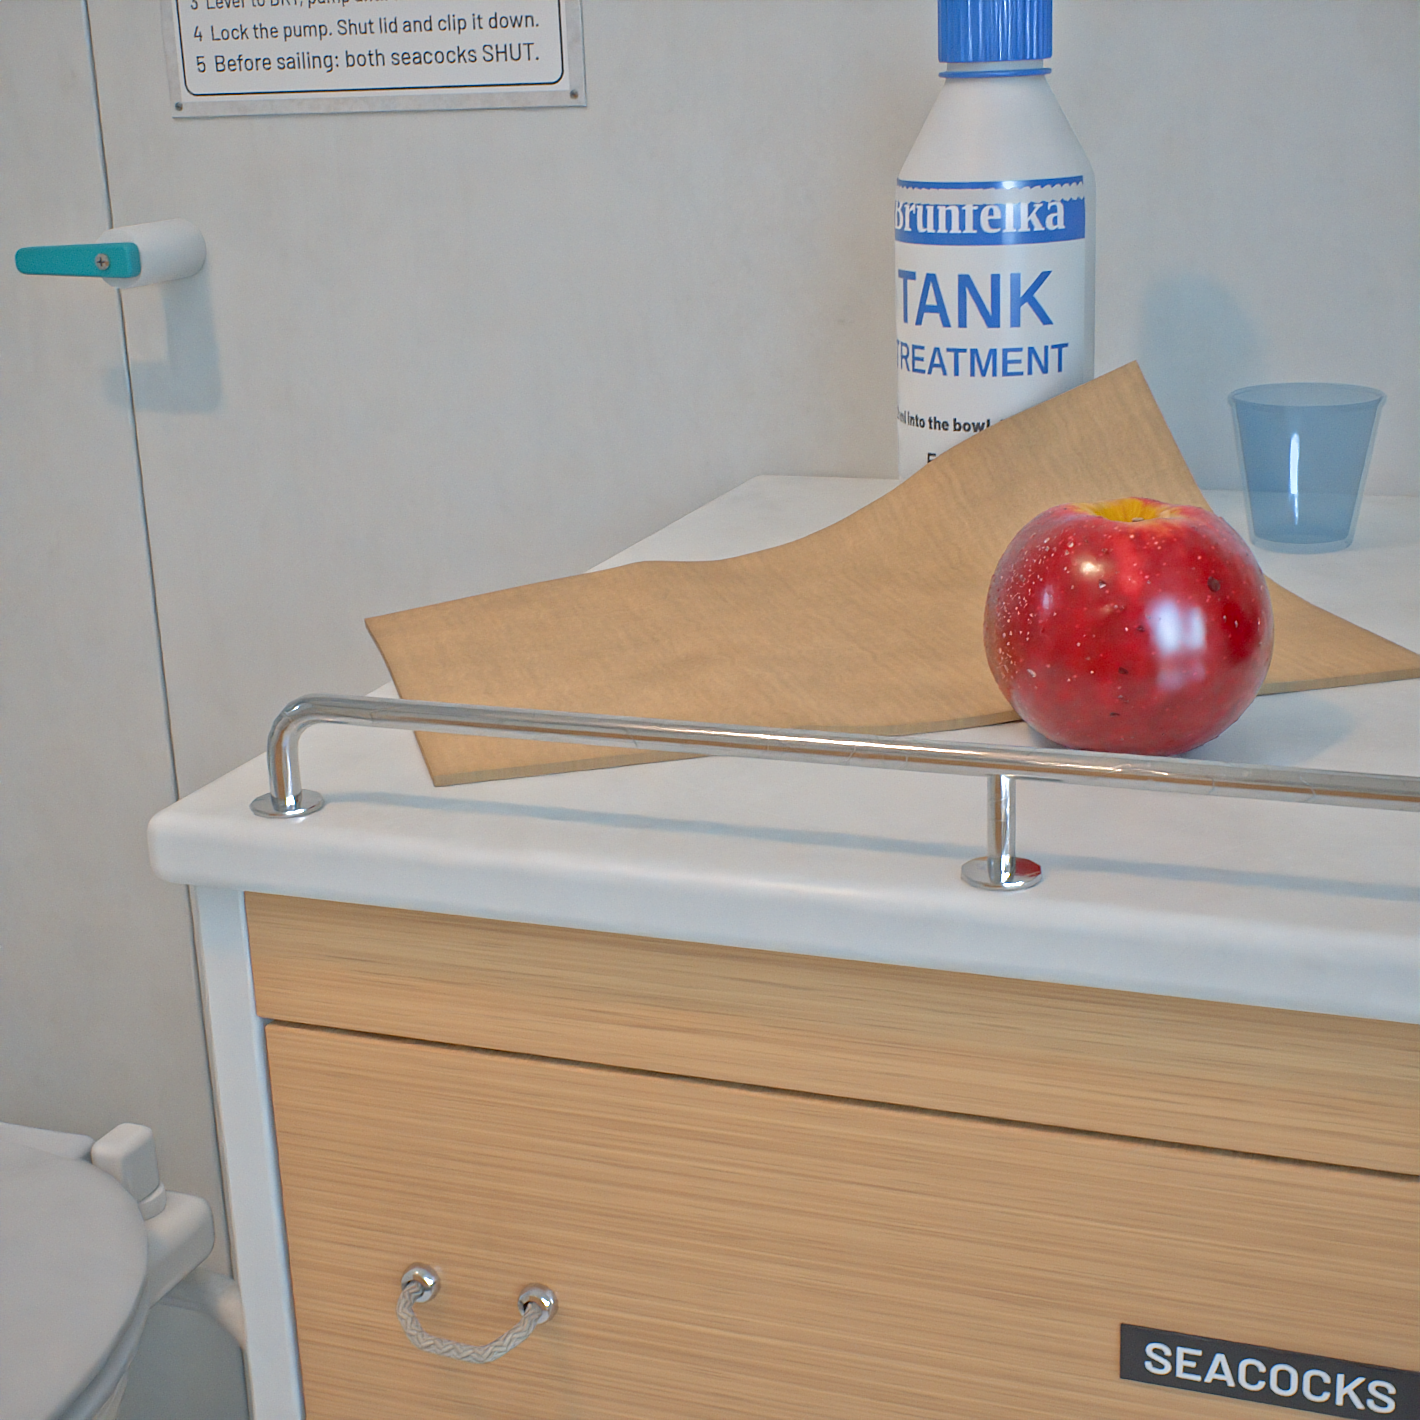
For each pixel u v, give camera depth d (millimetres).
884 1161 541
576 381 1017
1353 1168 502
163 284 1080
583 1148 572
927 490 802
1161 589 558
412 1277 599
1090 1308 533
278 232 1050
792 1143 549
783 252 964
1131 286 915
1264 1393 521
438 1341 584
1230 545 572
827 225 954
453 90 995
